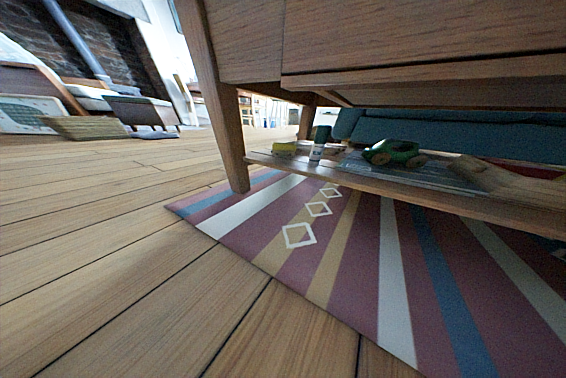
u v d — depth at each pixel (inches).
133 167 20.99
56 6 48.90
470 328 6.13
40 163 20.30
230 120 9.57
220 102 8.42
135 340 5.32
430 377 4.86
